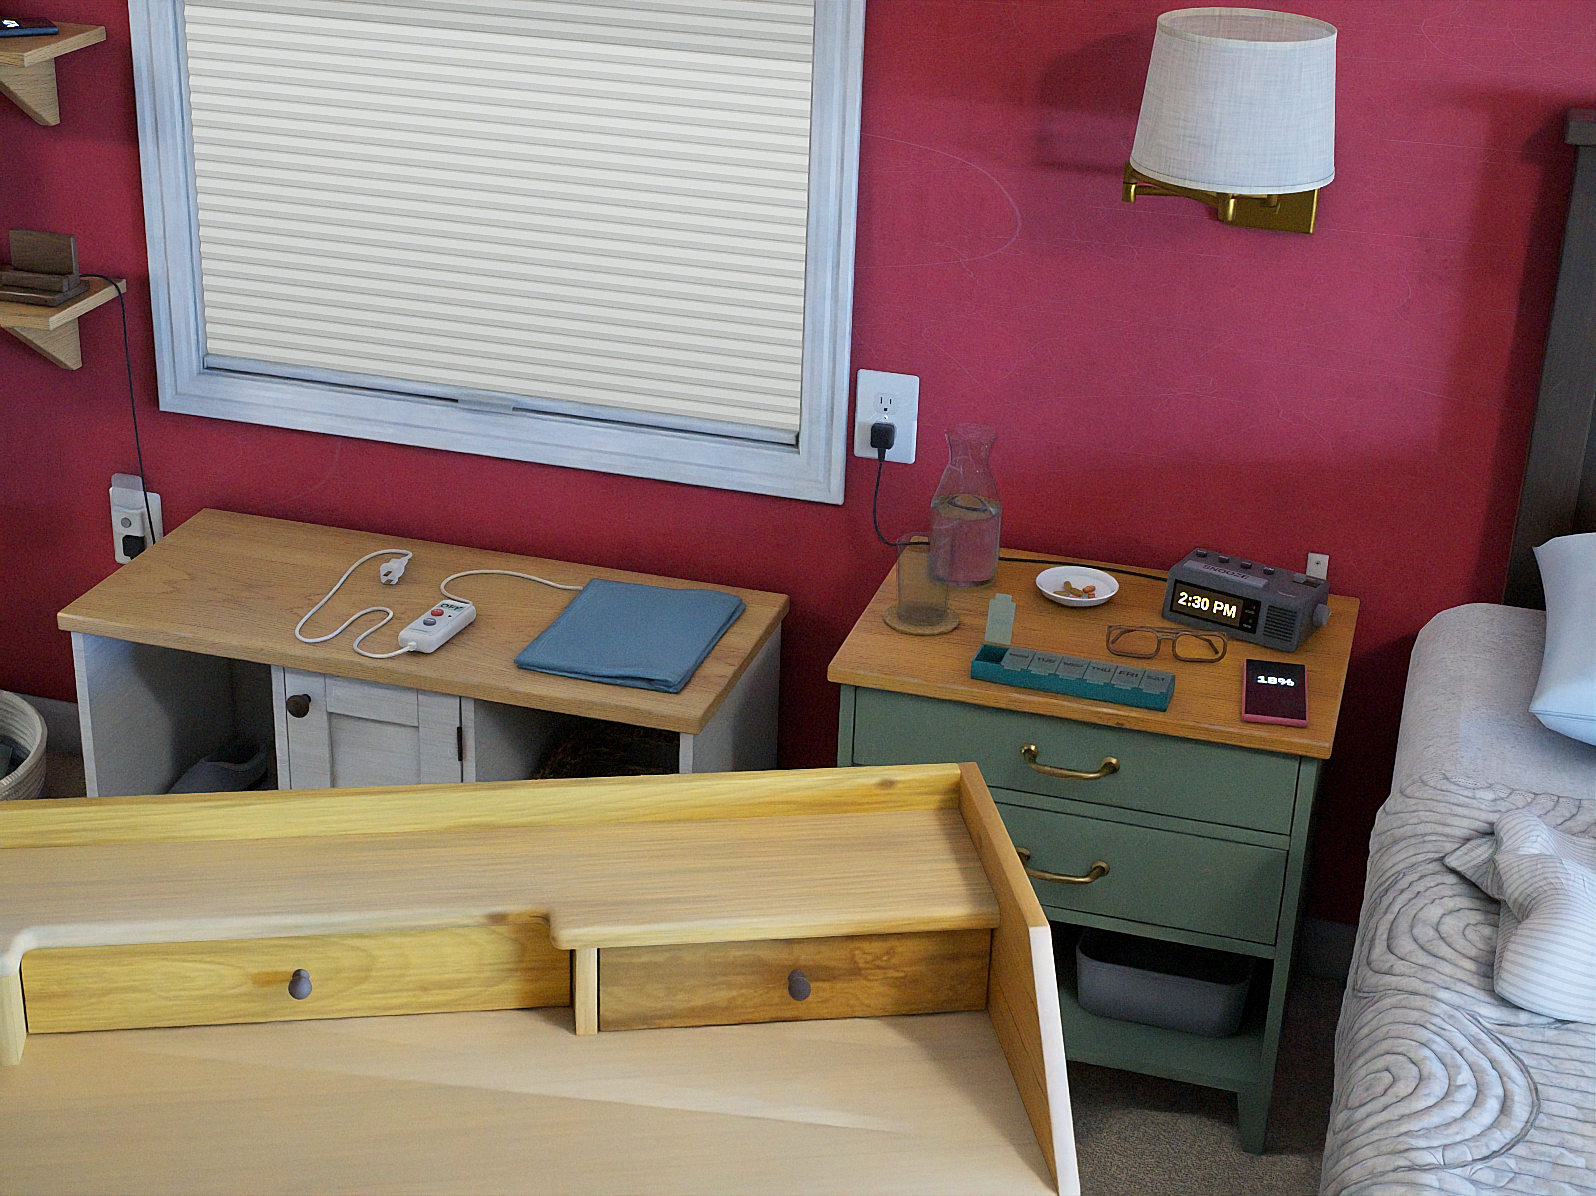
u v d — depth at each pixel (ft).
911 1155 5.531
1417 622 10.231
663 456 10.880
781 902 5.889
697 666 10.214
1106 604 10.000
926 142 10.028
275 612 10.591
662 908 5.845
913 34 9.869
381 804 6.100
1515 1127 6.380
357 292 11.108
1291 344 9.923
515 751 10.699
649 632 10.466
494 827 6.173
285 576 10.947
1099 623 9.825
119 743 11.014
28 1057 5.761
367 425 11.258
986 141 9.955
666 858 6.063
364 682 10.243
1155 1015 9.921
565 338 10.896
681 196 10.480
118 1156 5.430
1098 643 9.649
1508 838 7.475
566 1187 5.384
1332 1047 10.455
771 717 11.096
